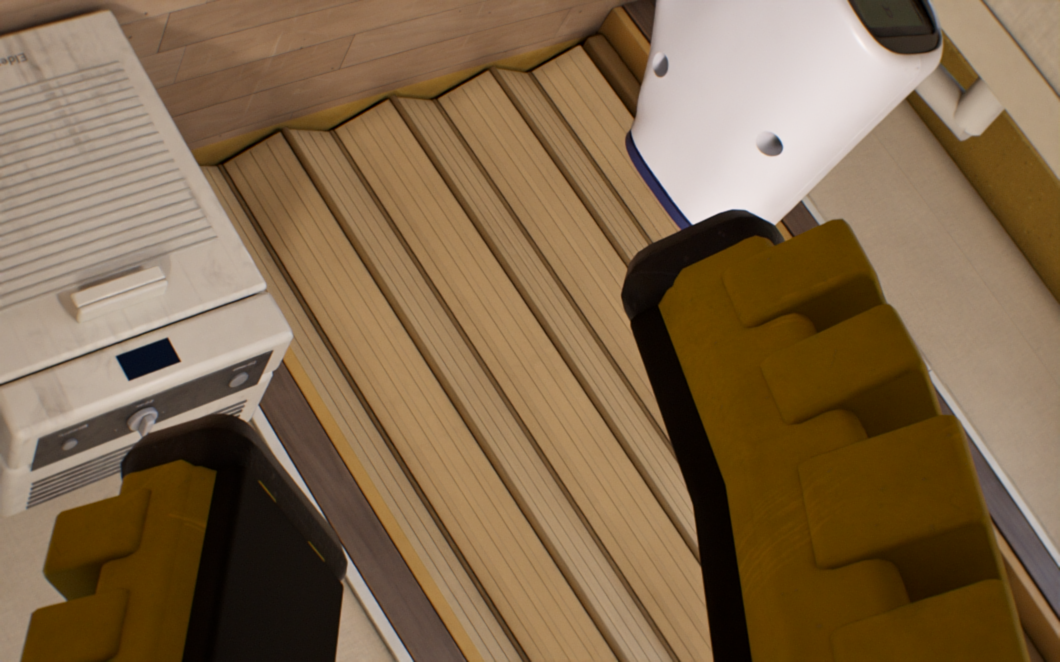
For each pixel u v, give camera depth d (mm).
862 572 99
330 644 139
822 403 109
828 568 100
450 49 2344
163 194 1621
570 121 2515
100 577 129
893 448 104
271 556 133
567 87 2535
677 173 343
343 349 2119
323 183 2205
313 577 139
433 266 2250
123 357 1504
